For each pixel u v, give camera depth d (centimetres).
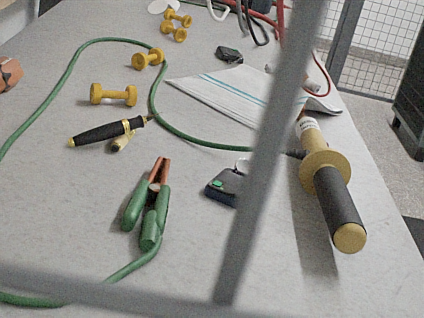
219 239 45.1
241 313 7.0
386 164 277.0
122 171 51.3
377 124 328.0
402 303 42.7
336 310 40.2
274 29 117.0
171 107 67.4
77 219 43.1
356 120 325.7
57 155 51.1
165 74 77.5
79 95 64.5
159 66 80.0
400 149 300.1
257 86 80.4
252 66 90.3
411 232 219.7
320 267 44.7
